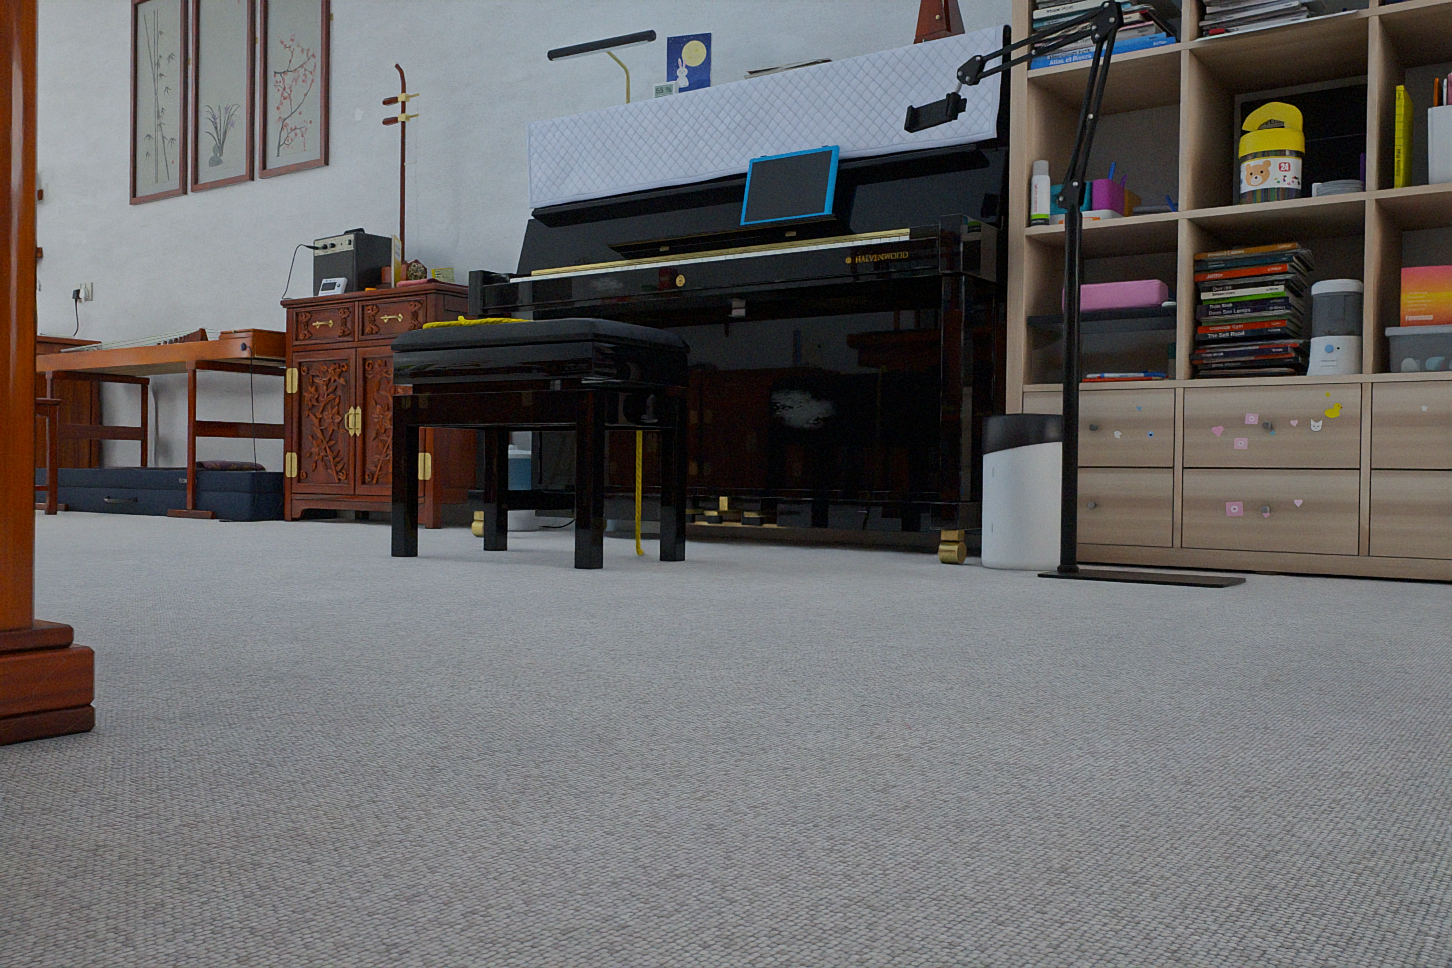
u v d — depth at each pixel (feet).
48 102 20.112
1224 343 8.686
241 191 17.127
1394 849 2.166
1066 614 5.793
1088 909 1.847
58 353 17.345
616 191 11.571
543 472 12.298
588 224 11.764
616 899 1.865
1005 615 5.721
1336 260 9.292
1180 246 8.638
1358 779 2.669
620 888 1.914
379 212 15.482
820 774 2.655
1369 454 7.968
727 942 1.699
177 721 3.122
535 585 6.919
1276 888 1.952
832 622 5.369
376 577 7.301
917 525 9.886
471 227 14.550
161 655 4.203
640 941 1.699
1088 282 10.366
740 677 3.898
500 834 2.189
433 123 14.918
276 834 2.173
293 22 16.431
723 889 1.915
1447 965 1.650
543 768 2.678
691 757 2.798
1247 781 2.640
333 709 3.302
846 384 10.337
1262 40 8.421
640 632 4.957
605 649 4.473
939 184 9.673
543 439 12.297
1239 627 5.370
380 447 13.677
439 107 14.857
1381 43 8.061
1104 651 4.580
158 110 18.260
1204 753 2.903
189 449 15.170
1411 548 7.835
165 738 2.926
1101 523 8.960
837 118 10.220
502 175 14.259
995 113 9.395
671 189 11.380
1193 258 8.778
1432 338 8.934
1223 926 1.783
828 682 3.825
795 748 2.902
